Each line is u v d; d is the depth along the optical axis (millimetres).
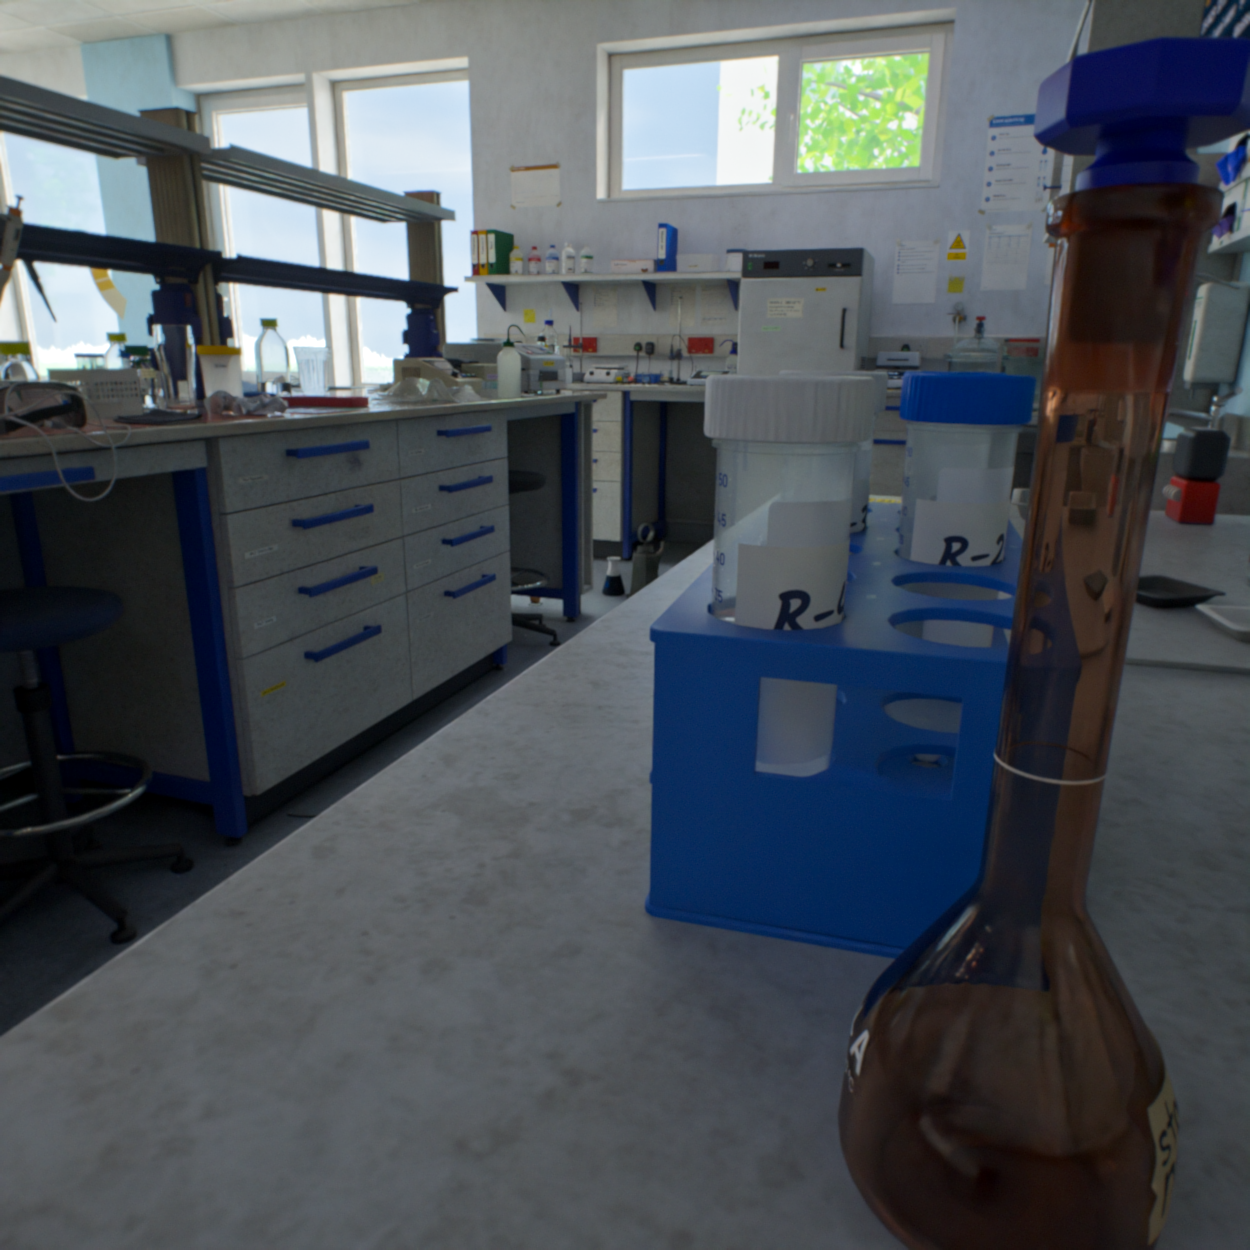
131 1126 153
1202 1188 144
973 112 4458
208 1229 136
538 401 3036
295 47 5485
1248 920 214
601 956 199
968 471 252
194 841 2040
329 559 2161
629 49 5012
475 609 2856
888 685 184
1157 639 433
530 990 188
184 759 2045
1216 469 731
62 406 1464
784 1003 185
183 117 2425
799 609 195
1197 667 386
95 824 2108
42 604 1669
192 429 1676
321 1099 159
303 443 2025
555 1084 163
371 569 2244
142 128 2202
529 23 5018
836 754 218
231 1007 182
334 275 2943
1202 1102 161
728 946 202
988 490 254
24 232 1976
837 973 194
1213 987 191
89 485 1929
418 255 3648
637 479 5014
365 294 3215
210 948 200
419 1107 158
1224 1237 136
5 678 1994
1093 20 2790
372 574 2250
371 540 2302
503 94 5161
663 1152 150
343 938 204
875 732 231
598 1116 157
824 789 193
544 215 5262
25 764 1852
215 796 1999
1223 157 2024
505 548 3008
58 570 2021
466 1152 149
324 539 2127
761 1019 180
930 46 4598
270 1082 163
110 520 1935
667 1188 143
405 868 232
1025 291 4582
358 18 5317
